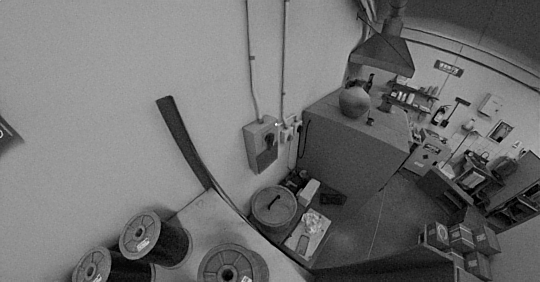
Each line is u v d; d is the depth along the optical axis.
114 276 0.144
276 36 0.441
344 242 1.473
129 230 0.212
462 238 0.865
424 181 1.928
